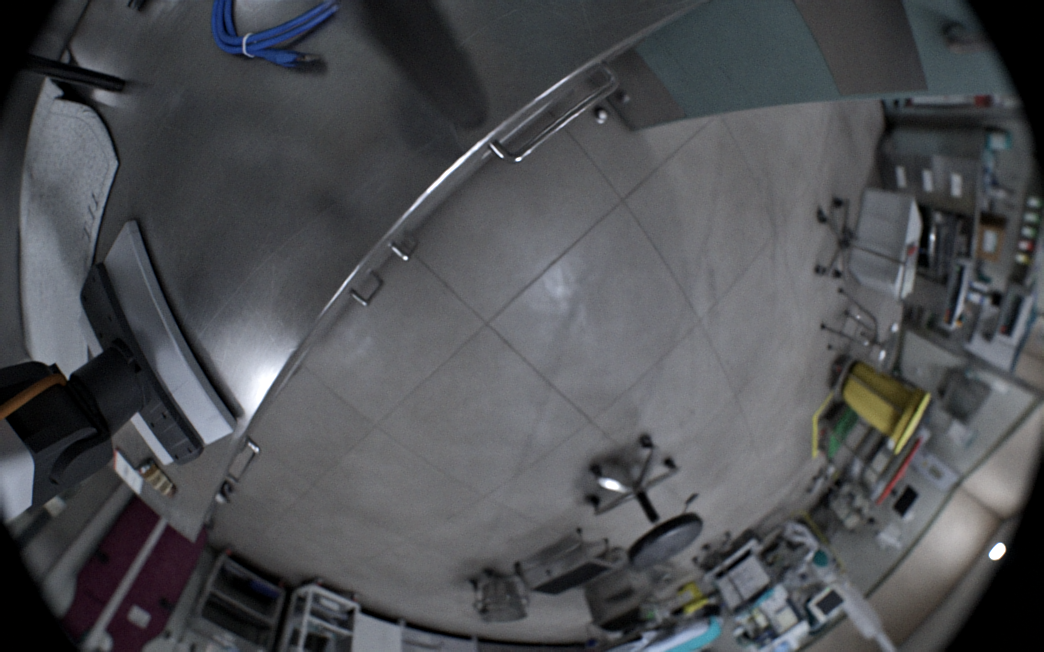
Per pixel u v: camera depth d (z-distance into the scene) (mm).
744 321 1281
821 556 1356
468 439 1263
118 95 81
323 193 158
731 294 1220
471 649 2057
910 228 833
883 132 1035
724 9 291
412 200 168
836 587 1084
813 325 1407
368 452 1232
